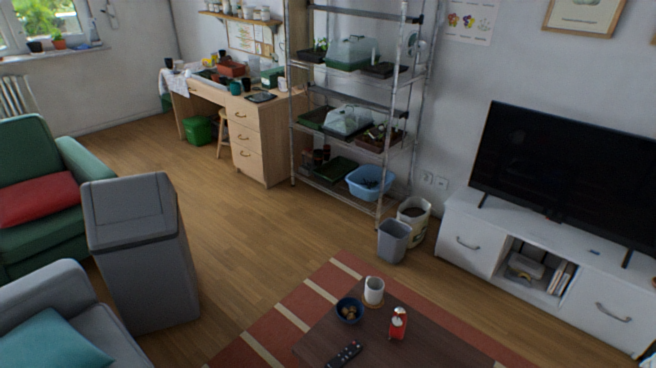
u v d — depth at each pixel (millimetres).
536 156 1867
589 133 1672
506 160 1979
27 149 2137
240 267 2262
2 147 2044
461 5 2042
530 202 1984
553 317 1999
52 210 1950
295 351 1347
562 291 2059
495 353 1804
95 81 3722
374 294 1482
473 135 2303
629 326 1731
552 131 1771
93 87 3728
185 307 1847
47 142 2212
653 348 1771
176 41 4214
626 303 1698
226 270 2238
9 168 2086
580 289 1816
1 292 1335
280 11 2971
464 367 1310
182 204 2809
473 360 1333
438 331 1433
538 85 1949
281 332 1876
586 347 1849
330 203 2865
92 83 3707
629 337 1752
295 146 3099
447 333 1427
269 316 1957
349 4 2517
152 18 3921
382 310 1512
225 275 2204
